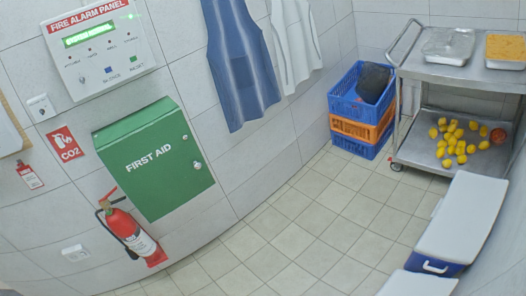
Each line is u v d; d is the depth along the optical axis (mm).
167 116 890
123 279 810
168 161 886
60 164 755
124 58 866
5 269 352
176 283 865
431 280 364
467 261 337
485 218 489
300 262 922
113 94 909
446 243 509
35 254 556
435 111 1483
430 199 995
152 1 1008
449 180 1044
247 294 771
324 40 1696
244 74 1235
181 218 1063
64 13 790
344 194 1297
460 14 1267
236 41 1208
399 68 1130
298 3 1482
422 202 1005
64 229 703
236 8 1223
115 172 758
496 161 838
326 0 1698
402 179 1232
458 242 473
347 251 906
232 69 1216
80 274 669
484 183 671
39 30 749
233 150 1260
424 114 1506
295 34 1457
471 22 1217
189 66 1110
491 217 467
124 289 773
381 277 656
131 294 742
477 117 1220
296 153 1576
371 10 1787
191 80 1116
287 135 1510
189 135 943
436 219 660
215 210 1190
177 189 903
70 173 775
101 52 816
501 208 519
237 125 1205
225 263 999
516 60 726
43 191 689
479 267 245
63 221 711
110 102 900
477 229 466
